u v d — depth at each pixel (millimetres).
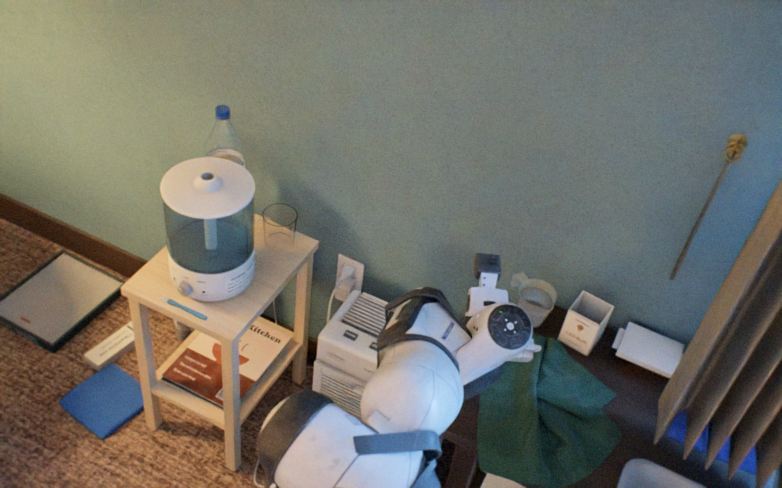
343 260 2091
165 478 2116
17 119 2365
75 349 2368
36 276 2514
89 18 1997
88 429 2188
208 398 2070
